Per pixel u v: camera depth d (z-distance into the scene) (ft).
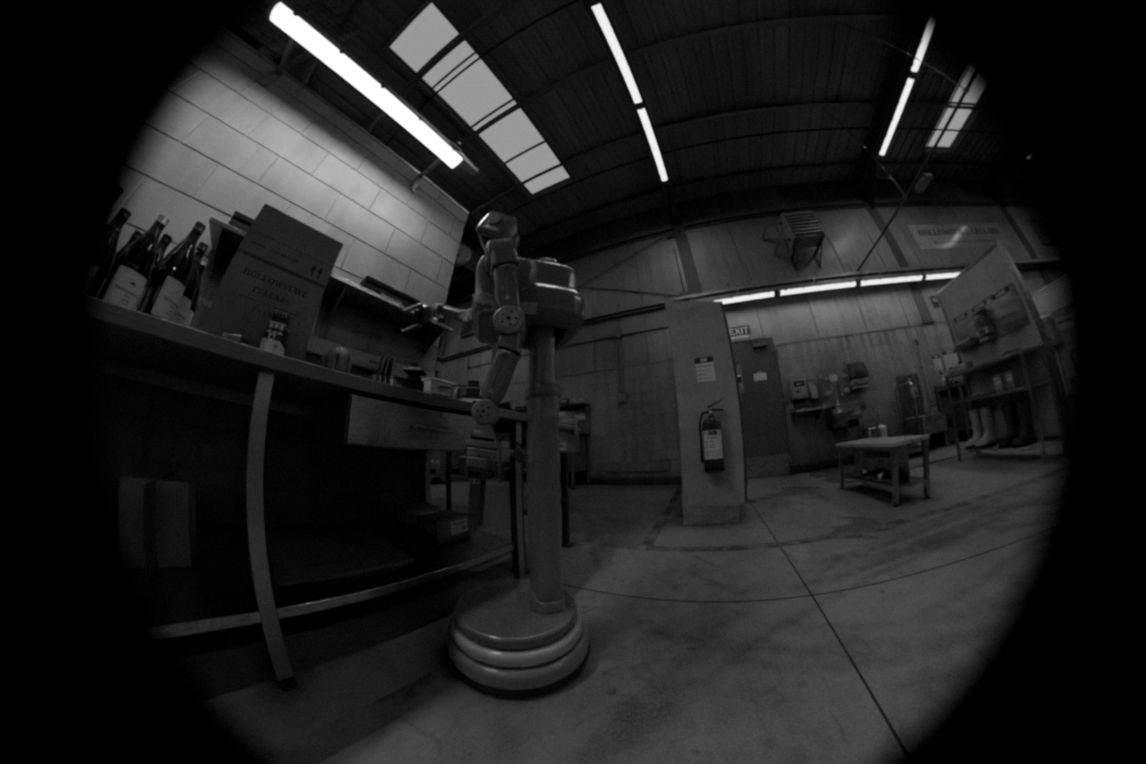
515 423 3.787
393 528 3.209
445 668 1.355
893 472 3.209
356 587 1.454
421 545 2.799
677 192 15.253
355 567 1.719
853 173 9.511
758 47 5.011
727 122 9.435
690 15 4.453
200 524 1.026
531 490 2.176
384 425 1.950
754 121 8.942
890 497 3.515
